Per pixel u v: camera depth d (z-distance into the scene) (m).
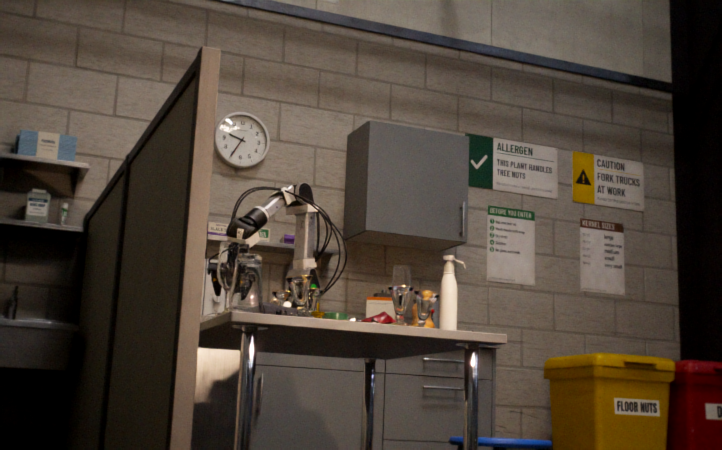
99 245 4.080
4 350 3.987
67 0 4.757
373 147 4.898
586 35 5.928
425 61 5.465
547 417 5.334
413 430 4.392
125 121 4.753
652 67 6.078
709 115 5.929
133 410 2.876
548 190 5.609
